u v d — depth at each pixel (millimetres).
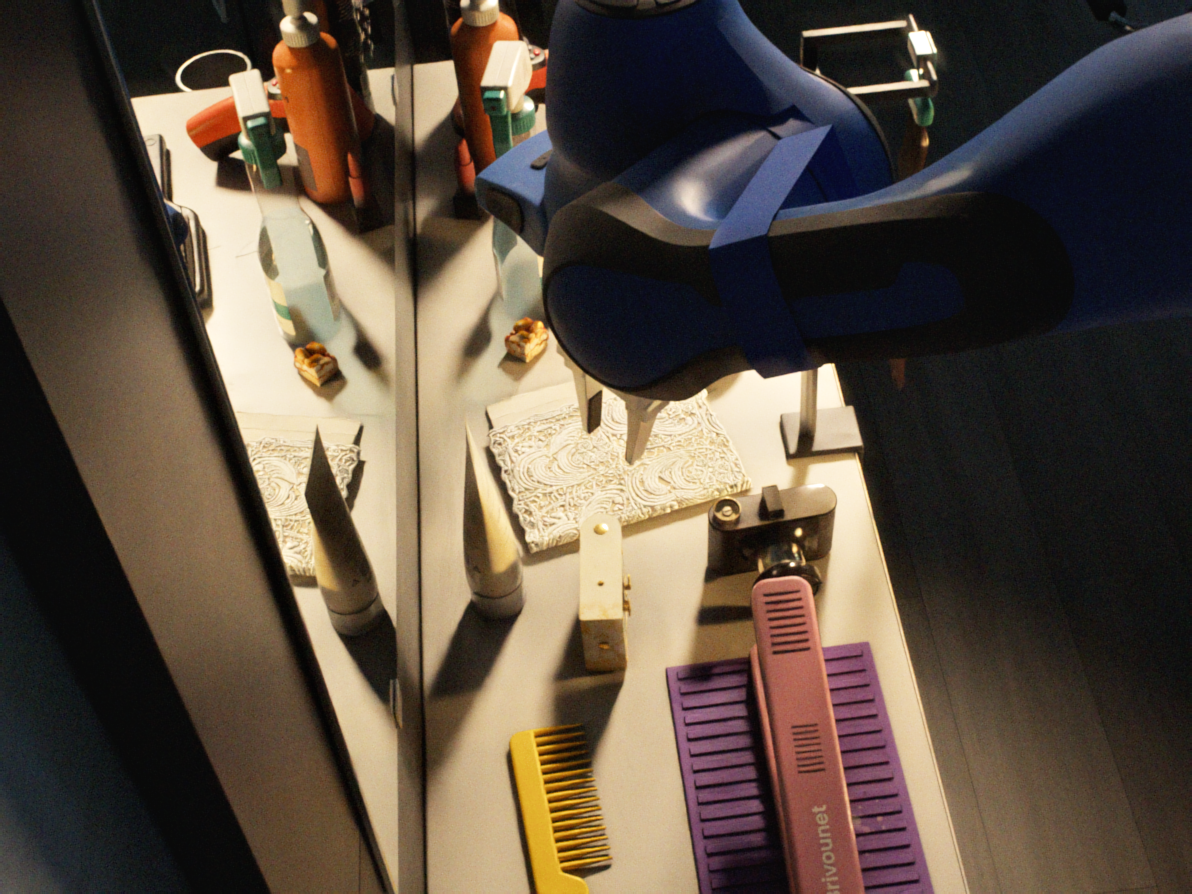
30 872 436
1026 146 581
